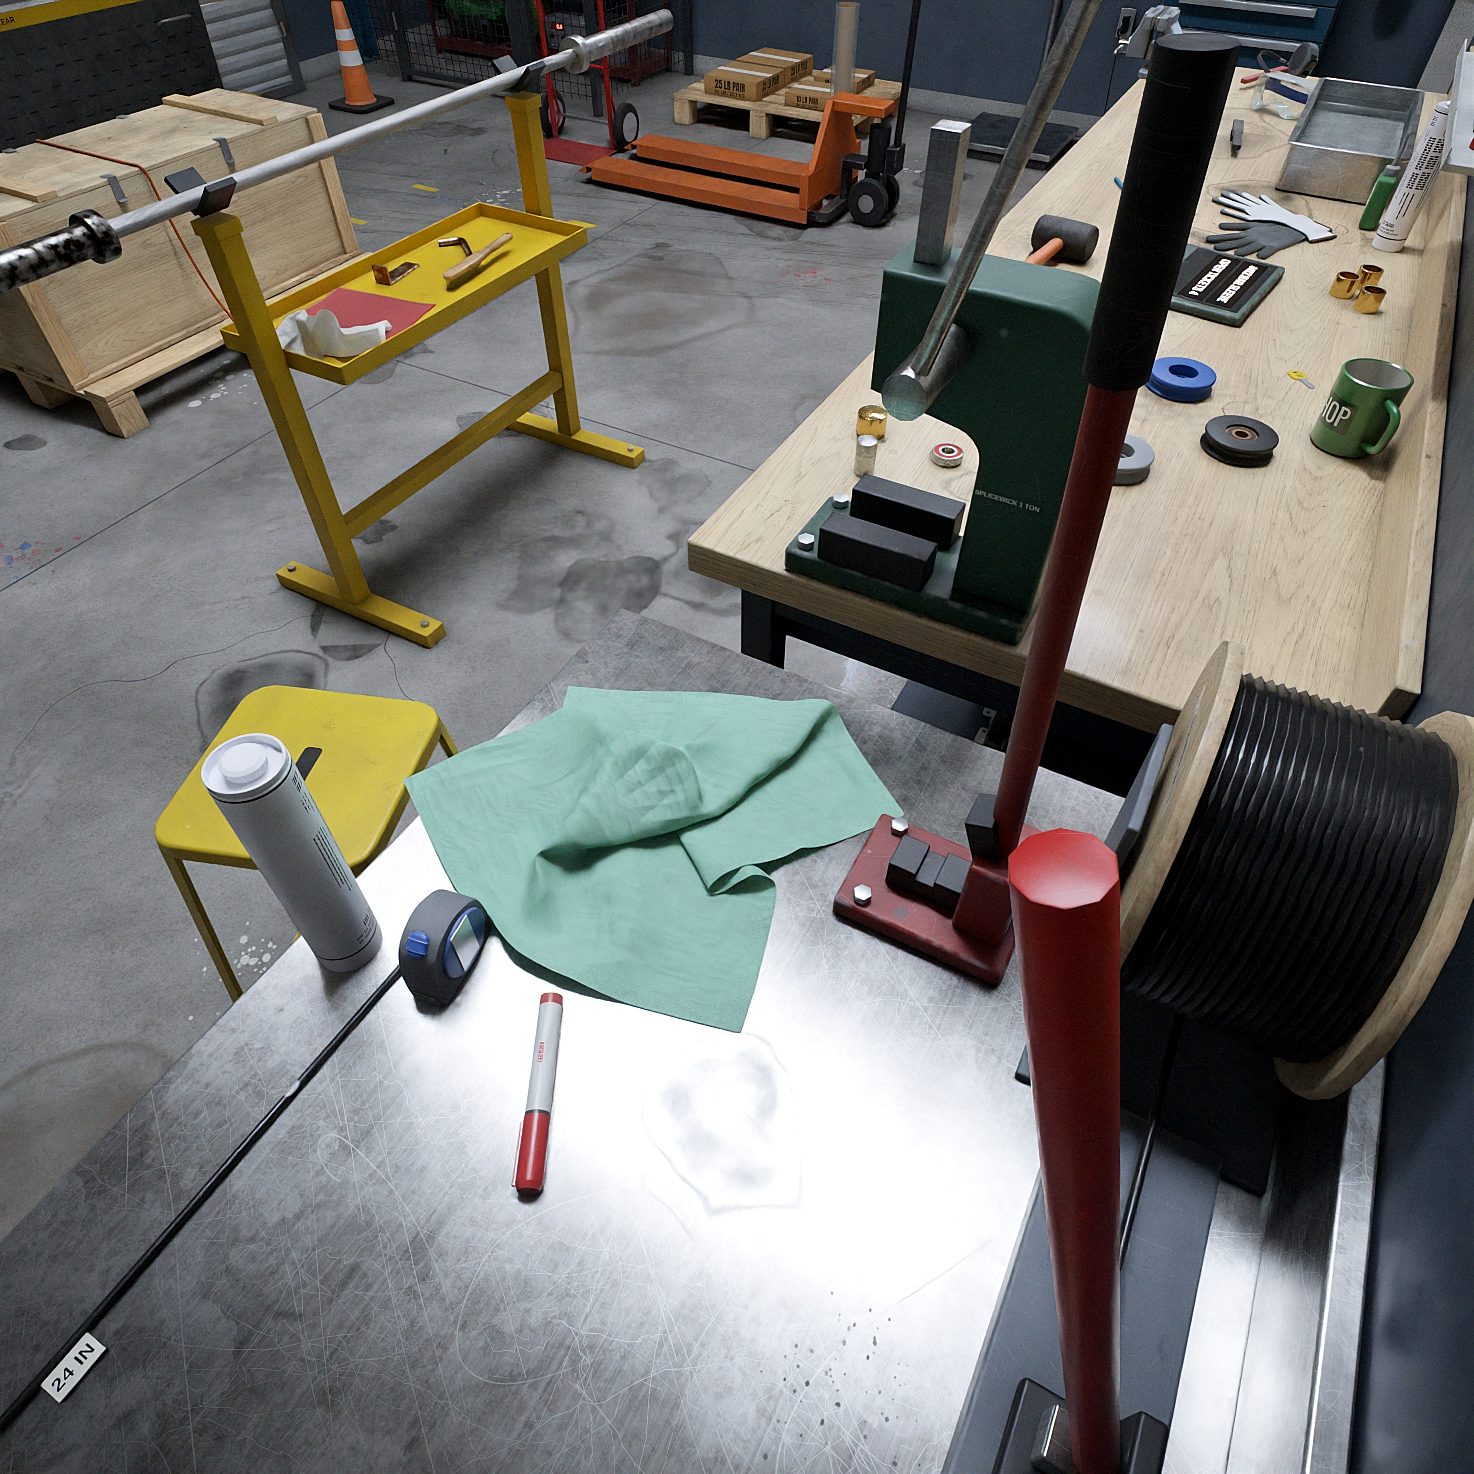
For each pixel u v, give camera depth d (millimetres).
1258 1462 491
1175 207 369
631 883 763
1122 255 388
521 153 2317
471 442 2491
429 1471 521
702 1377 551
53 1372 547
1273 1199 612
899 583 990
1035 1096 241
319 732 1225
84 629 2325
